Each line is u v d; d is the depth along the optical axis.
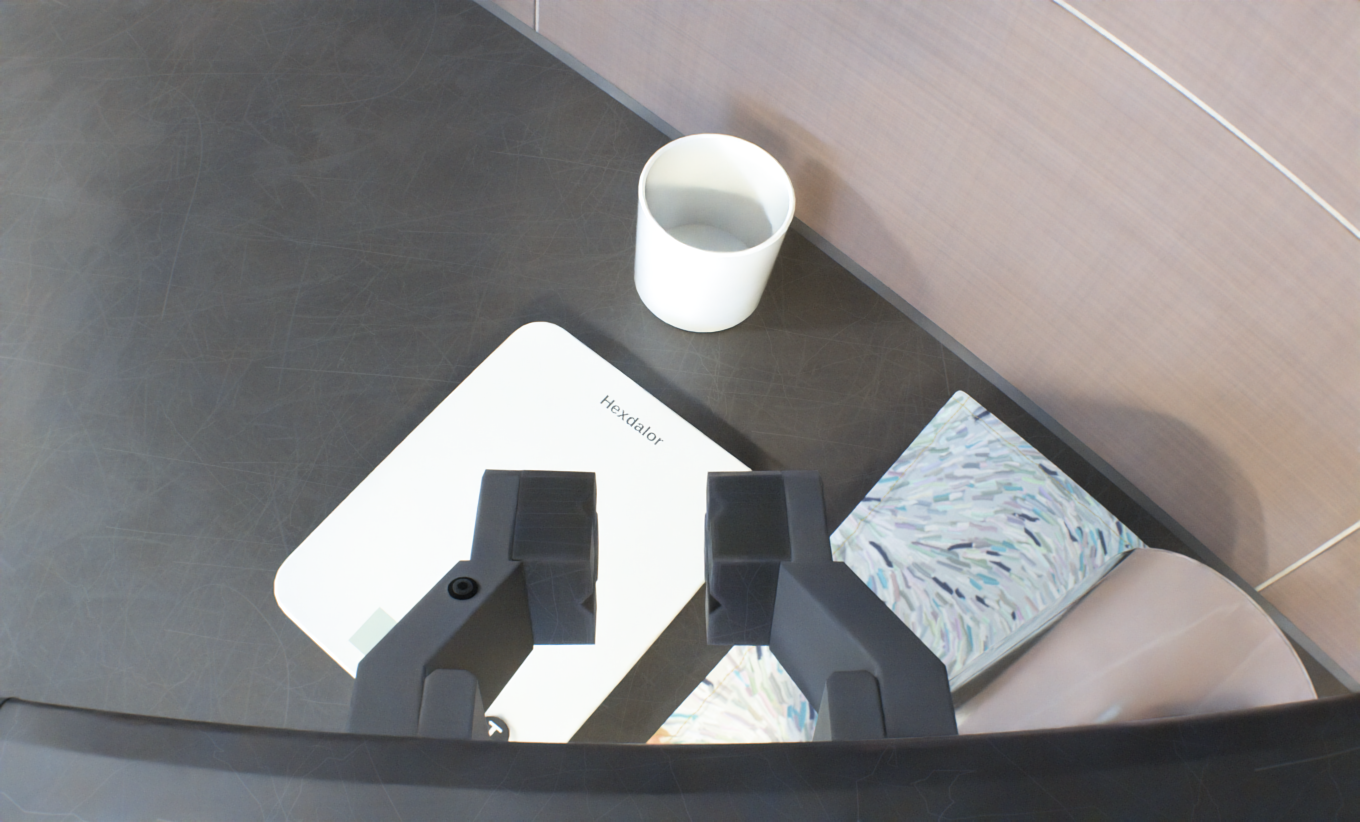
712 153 0.632
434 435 0.596
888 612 0.128
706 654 0.577
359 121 0.708
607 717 0.557
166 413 0.603
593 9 0.691
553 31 0.739
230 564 0.569
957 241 0.612
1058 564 0.618
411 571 0.561
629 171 0.710
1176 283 0.515
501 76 0.737
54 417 0.593
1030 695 0.434
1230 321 0.505
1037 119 0.510
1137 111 0.463
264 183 0.680
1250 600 0.443
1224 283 0.492
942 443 0.645
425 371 0.632
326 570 0.556
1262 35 0.389
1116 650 0.440
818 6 0.558
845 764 0.105
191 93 0.708
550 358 0.624
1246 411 0.535
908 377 0.664
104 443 0.590
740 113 0.667
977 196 0.577
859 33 0.552
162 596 0.556
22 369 0.603
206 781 0.099
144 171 0.676
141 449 0.591
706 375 0.650
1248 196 0.448
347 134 0.703
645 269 0.633
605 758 0.105
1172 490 0.619
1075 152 0.507
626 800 0.101
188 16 0.741
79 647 0.536
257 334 0.631
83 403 0.599
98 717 0.104
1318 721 0.106
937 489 0.632
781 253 0.693
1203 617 0.442
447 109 0.719
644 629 0.561
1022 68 0.494
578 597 0.139
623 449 0.604
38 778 0.097
